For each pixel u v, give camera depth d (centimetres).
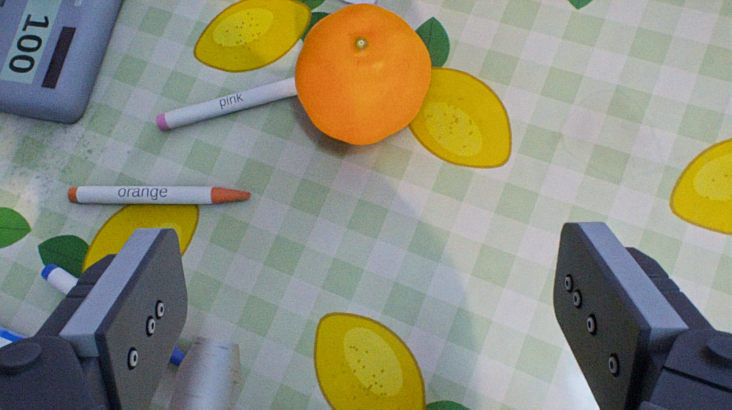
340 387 27.3
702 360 8.2
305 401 27.4
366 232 28.9
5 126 33.9
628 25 29.4
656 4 29.4
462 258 27.9
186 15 33.8
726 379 7.8
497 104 29.5
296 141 30.8
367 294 28.2
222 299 29.3
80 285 11.2
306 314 28.4
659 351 9.1
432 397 26.6
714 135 27.4
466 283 27.6
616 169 27.7
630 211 27.2
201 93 32.4
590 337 10.9
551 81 29.3
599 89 28.8
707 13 28.9
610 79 28.9
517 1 30.7
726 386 7.7
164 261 11.8
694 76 28.2
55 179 32.5
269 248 29.6
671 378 7.9
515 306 26.9
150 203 30.8
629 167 27.7
